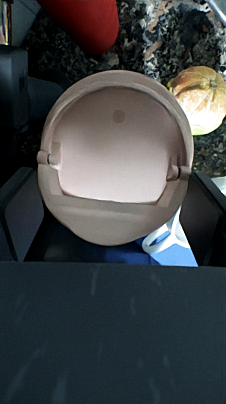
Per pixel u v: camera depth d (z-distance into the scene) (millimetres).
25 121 178
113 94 105
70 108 109
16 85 149
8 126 164
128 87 97
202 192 91
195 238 97
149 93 97
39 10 246
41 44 257
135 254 314
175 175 108
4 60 135
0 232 78
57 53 260
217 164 300
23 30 247
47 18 246
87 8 137
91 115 110
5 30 133
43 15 245
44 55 262
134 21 241
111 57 257
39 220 114
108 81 96
